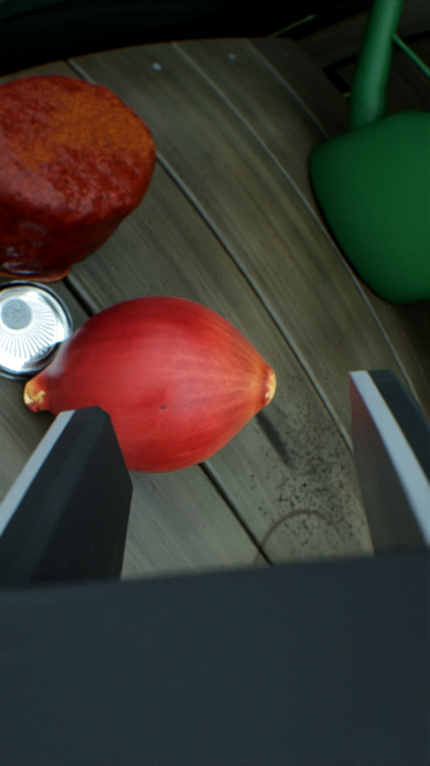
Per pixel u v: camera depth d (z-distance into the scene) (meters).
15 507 0.074
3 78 0.193
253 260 0.296
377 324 0.373
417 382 0.402
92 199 0.172
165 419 0.190
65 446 0.087
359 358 0.355
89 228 0.184
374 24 0.205
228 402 0.197
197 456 0.208
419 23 0.233
